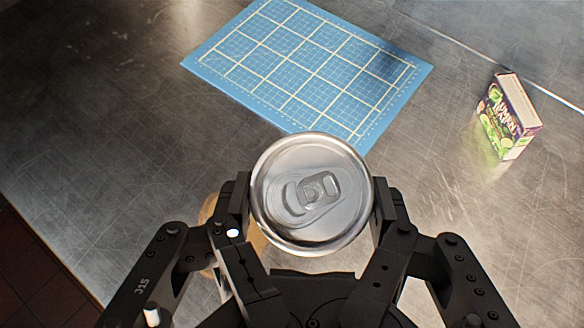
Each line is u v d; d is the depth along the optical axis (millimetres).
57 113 578
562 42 640
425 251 168
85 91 596
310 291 144
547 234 482
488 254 472
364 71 605
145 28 659
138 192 516
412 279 459
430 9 675
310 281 148
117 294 139
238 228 170
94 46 641
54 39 651
